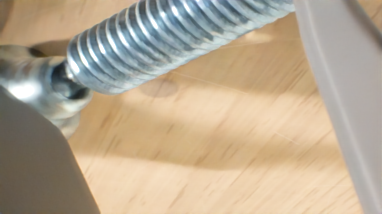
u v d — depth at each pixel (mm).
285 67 143
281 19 131
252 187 189
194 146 170
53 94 122
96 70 116
